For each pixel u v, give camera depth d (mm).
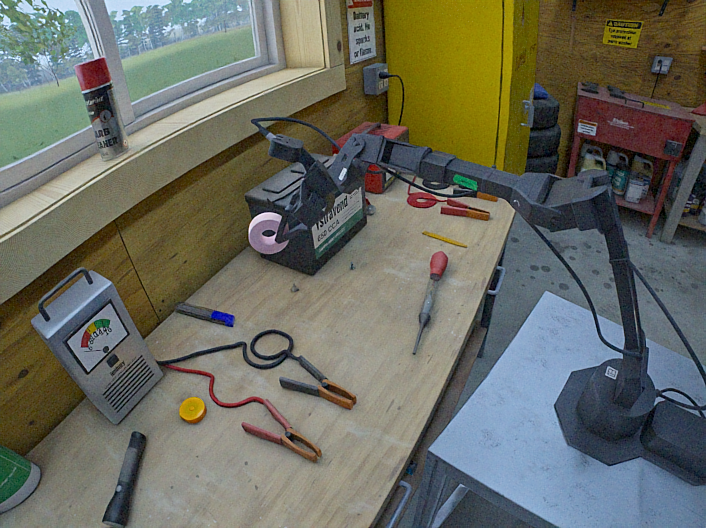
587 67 2479
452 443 602
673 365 650
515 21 1164
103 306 555
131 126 795
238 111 881
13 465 485
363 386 691
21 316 536
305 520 503
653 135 2042
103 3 629
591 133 2277
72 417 632
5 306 508
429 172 536
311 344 776
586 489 498
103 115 619
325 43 1101
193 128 779
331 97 1235
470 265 934
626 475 501
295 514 510
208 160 868
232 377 719
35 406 581
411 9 1277
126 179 668
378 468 566
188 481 548
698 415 558
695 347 1650
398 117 1587
